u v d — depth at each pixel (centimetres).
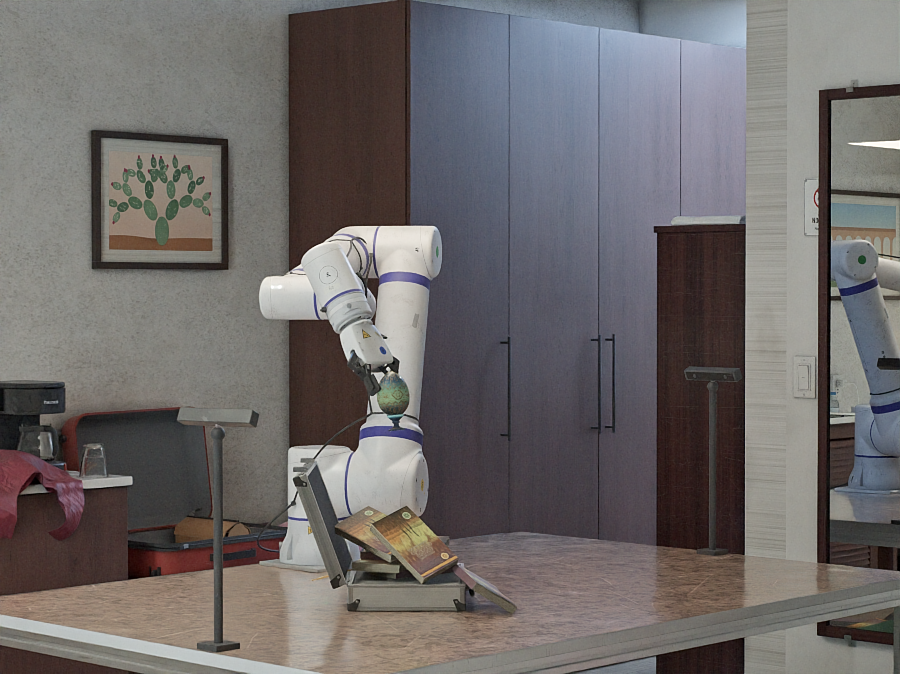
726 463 608.5
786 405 591.8
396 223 702.4
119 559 614.6
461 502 719.0
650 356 795.7
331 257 473.5
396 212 702.3
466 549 558.9
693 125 813.7
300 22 732.0
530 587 487.7
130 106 685.7
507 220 734.4
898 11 565.7
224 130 715.5
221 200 713.3
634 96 786.2
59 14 664.4
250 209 724.7
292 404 737.9
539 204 746.9
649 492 796.5
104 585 491.2
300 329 734.5
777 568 520.8
